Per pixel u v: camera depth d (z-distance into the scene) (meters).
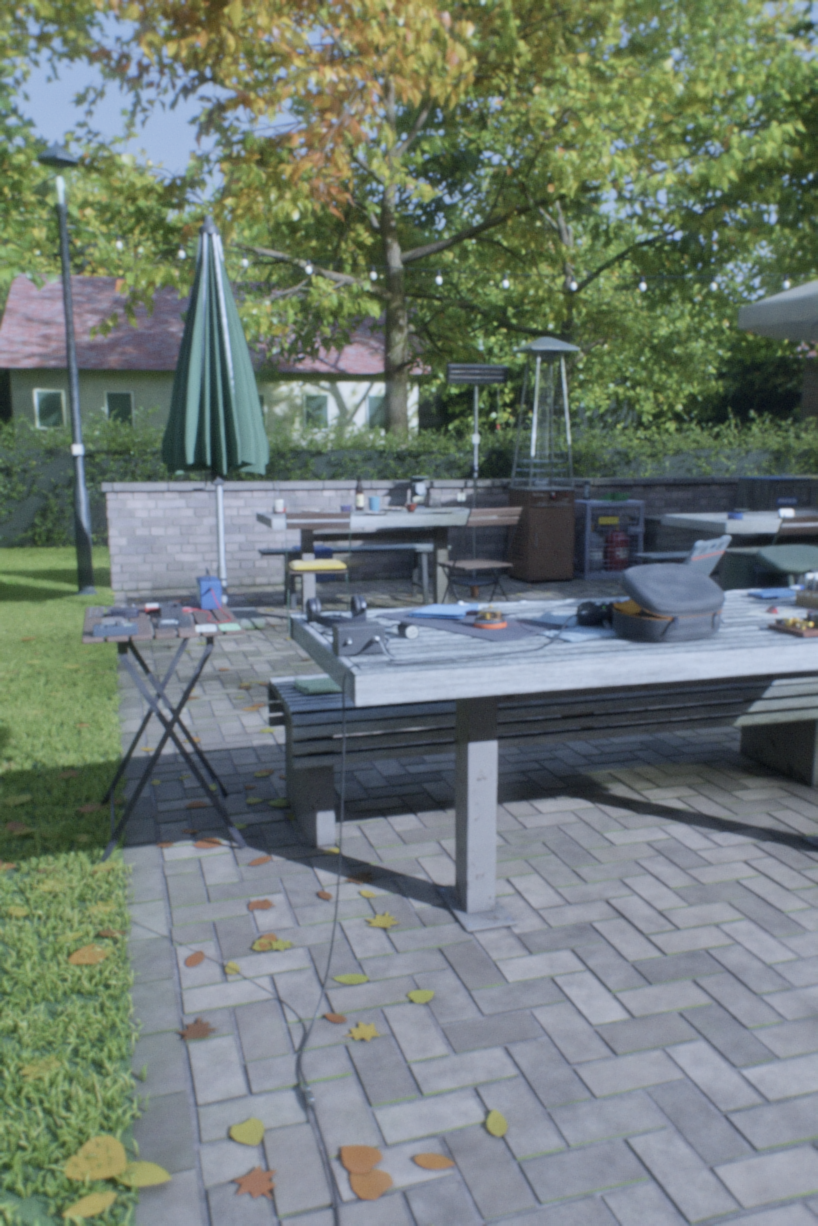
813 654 2.367
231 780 3.643
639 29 23.069
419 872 2.858
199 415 6.342
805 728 3.592
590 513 9.016
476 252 31.320
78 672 5.282
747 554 3.518
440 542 7.138
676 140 19.148
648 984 2.274
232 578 8.677
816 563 3.367
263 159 18.047
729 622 2.643
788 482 9.474
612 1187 1.661
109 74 16.382
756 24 32.838
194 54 16.217
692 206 29.939
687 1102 1.871
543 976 2.300
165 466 11.891
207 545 8.558
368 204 22.255
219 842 3.063
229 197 17.270
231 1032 2.085
